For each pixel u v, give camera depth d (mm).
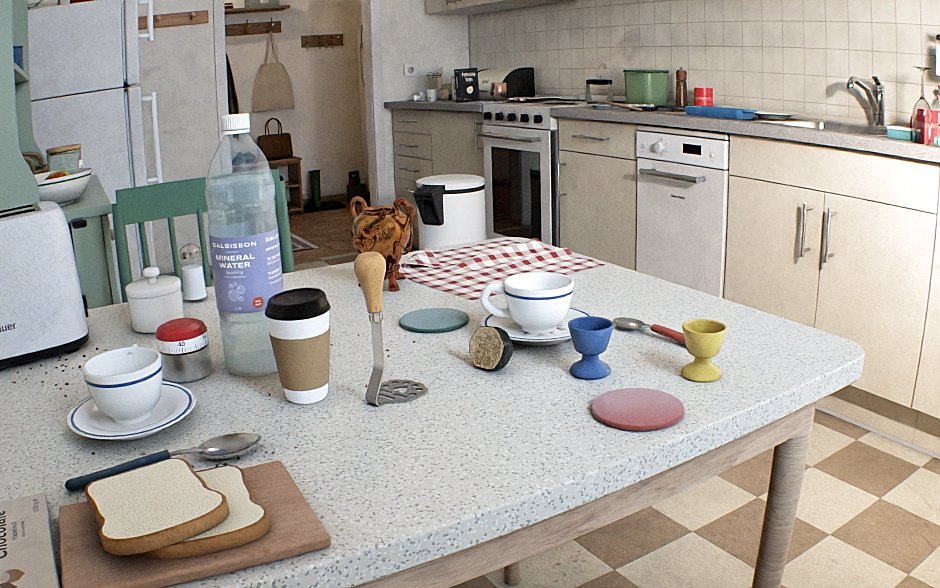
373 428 701
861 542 1629
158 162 2579
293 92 6158
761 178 2346
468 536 559
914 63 2284
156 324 969
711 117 2493
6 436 662
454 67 4404
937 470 1896
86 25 2277
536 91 4271
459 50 4778
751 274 2458
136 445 660
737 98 3048
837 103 2618
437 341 925
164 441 670
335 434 689
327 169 6488
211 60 3972
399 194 4709
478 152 3823
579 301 1064
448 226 3315
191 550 475
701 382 777
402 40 4558
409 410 738
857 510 1765
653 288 1115
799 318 2308
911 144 1804
